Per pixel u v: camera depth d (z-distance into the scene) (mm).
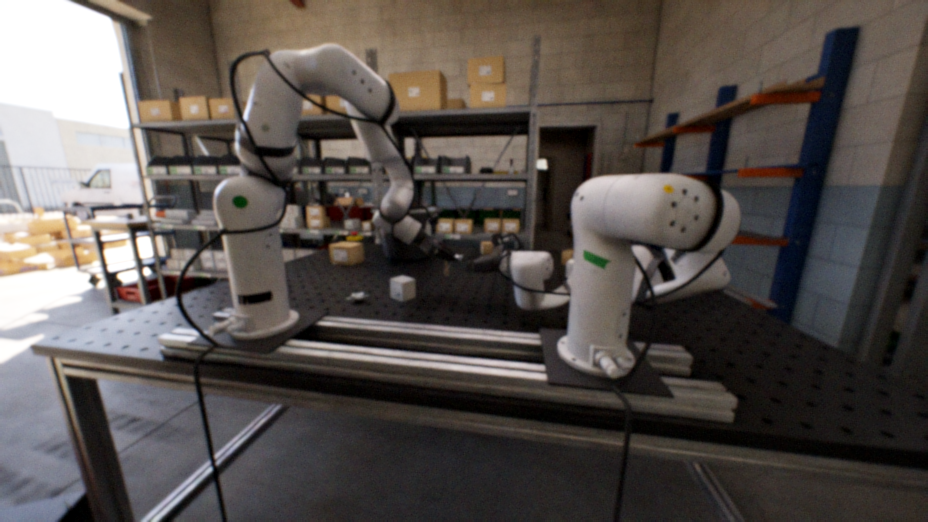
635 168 4085
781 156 1902
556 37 3955
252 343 556
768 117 2015
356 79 566
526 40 4025
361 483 1175
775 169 1660
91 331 691
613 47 3860
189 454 1296
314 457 1287
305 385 532
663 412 445
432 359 521
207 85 4771
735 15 2373
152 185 4100
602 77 3948
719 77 2540
